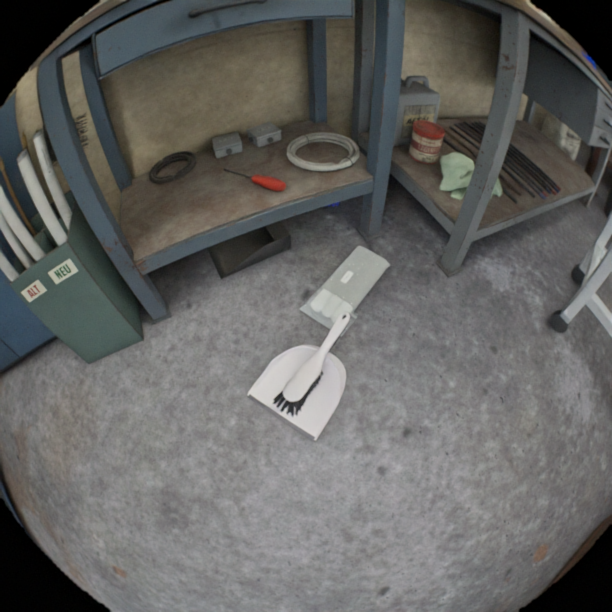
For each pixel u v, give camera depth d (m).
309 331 0.814
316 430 0.679
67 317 0.598
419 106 0.862
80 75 0.470
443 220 0.827
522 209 0.833
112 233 0.565
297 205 0.756
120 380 0.739
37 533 0.349
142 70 0.599
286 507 0.587
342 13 0.385
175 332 0.817
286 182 0.782
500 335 0.790
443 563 0.479
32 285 0.473
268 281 0.897
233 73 0.756
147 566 0.458
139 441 0.654
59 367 0.748
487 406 0.688
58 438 0.624
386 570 0.488
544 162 1.031
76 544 0.426
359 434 0.675
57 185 0.442
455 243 0.815
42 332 0.690
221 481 0.616
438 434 0.663
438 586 0.438
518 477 0.575
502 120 0.477
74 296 0.570
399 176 0.932
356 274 0.862
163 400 0.716
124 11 0.201
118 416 0.685
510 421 0.660
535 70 0.695
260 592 0.457
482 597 0.373
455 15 0.715
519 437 0.633
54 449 0.601
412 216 1.029
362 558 0.512
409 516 0.563
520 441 0.627
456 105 1.169
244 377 0.751
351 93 0.977
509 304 0.841
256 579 0.480
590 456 0.547
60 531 0.431
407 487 0.602
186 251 0.711
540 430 0.633
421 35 0.809
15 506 0.367
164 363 0.769
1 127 0.275
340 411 0.705
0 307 0.519
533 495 0.536
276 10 0.346
